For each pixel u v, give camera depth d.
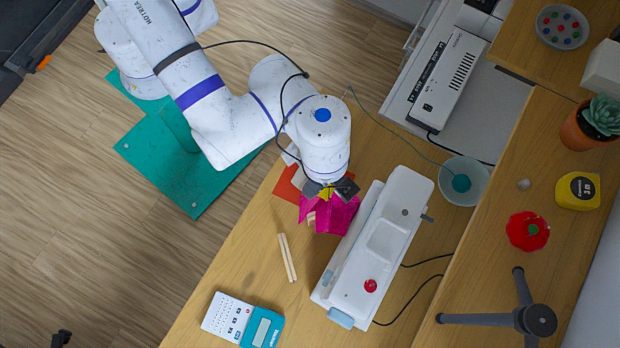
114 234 2.031
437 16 1.561
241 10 2.406
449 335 0.722
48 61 2.295
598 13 0.998
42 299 1.942
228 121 0.846
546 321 0.589
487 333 0.724
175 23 0.824
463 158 1.322
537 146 0.824
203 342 1.208
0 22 2.269
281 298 1.245
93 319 1.920
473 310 0.734
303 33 2.368
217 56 2.318
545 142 0.826
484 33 1.502
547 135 0.831
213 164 0.865
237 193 2.098
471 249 0.765
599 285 0.709
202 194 2.080
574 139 0.785
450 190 1.340
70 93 2.242
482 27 1.487
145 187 2.100
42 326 1.909
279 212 1.319
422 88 1.434
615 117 0.735
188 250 2.014
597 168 0.812
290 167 1.361
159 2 0.813
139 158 2.129
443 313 0.725
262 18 2.392
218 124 0.842
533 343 0.635
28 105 2.219
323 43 2.351
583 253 0.765
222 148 0.845
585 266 0.759
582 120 0.781
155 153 2.138
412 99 1.420
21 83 2.254
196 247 2.019
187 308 1.234
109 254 2.004
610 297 0.667
